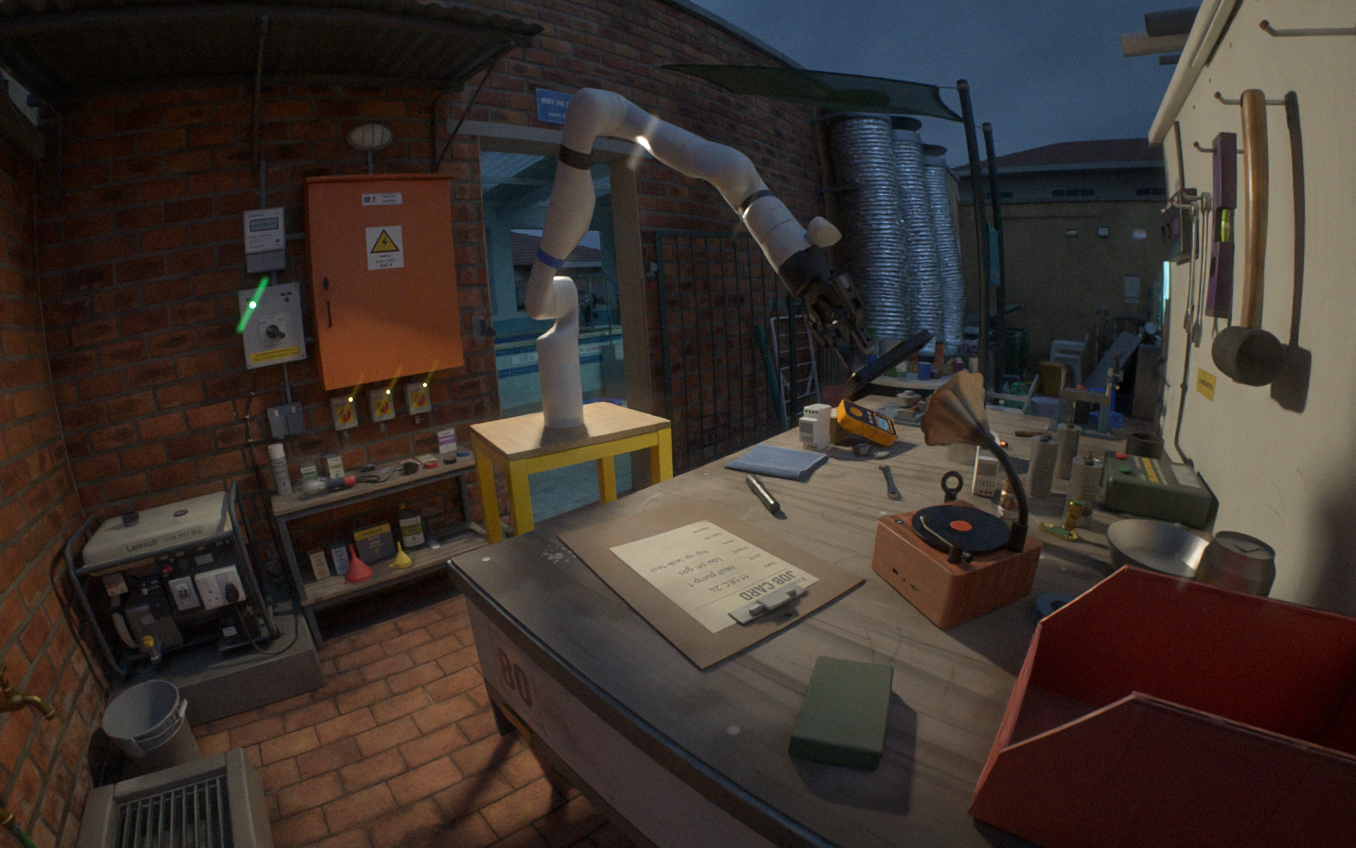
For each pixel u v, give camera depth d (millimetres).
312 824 937
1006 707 261
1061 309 5933
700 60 3003
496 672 612
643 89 2733
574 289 1088
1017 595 372
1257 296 221
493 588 550
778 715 321
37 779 553
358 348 1811
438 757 1236
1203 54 271
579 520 723
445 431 2212
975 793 197
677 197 3009
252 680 1341
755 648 405
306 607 1682
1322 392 155
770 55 3494
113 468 1384
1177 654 174
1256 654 128
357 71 1625
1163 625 184
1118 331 5178
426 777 1153
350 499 1769
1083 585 360
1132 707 123
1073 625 240
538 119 2335
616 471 3738
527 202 7525
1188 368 519
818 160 4095
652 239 2921
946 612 365
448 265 1990
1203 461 416
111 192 1230
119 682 1122
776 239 655
